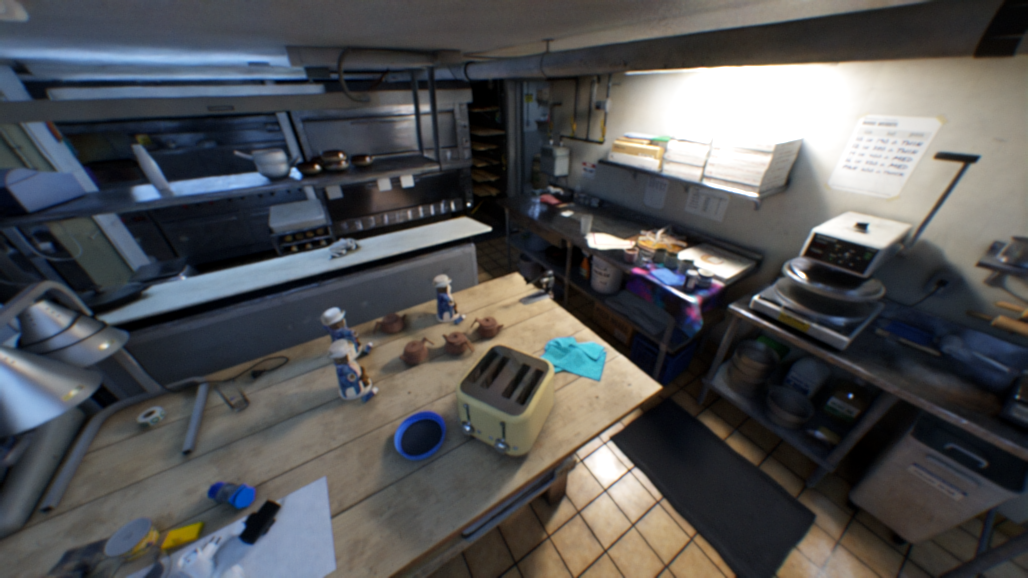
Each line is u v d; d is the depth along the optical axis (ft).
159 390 4.404
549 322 5.677
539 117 22.343
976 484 4.037
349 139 11.910
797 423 6.111
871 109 5.114
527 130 22.289
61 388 2.861
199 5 1.967
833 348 5.026
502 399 3.487
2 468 3.206
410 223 15.058
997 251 4.435
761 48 2.071
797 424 5.889
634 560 5.044
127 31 2.790
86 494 3.368
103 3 1.884
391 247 6.439
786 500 5.711
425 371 4.747
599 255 7.841
